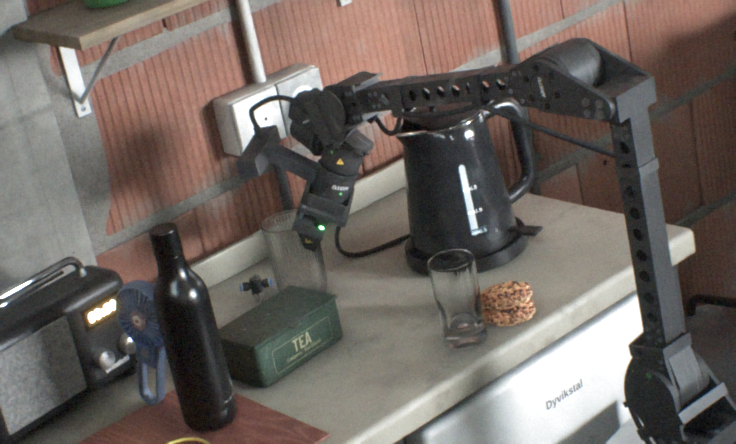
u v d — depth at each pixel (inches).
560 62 73.20
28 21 87.08
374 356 84.92
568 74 72.55
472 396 83.38
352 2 102.97
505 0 110.36
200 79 96.48
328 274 95.75
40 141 89.22
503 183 92.64
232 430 80.37
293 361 85.10
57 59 90.01
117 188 93.98
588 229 94.26
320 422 79.60
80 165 91.96
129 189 94.52
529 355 84.44
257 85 97.90
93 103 92.05
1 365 81.50
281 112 98.16
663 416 76.65
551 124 116.64
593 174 120.58
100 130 92.63
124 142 93.79
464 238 91.34
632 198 73.92
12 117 87.88
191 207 97.59
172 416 82.99
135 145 94.30
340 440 77.60
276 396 83.00
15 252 89.37
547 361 85.95
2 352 81.46
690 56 125.37
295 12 100.17
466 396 81.94
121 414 84.59
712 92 127.90
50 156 89.78
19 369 82.33
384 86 83.59
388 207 103.50
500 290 85.55
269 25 99.05
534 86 74.11
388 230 100.05
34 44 88.15
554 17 114.99
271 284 93.73
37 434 84.41
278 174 100.57
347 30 103.09
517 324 85.03
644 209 73.64
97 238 93.50
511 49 111.64
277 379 84.44
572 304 86.12
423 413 80.12
